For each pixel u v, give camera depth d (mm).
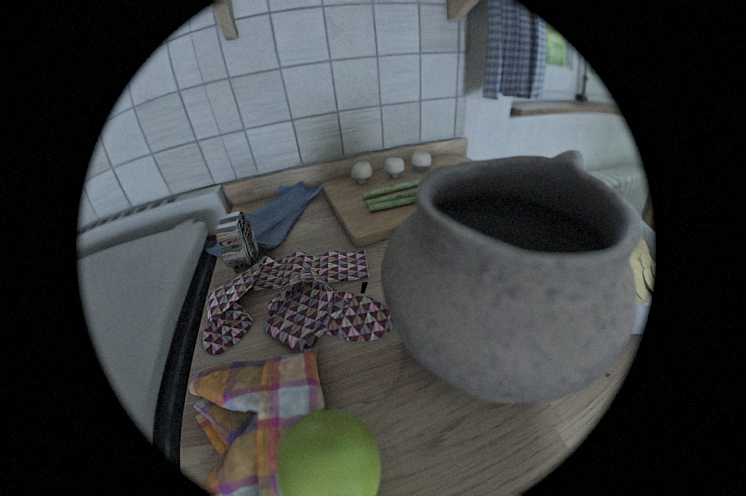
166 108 438
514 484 146
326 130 562
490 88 515
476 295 122
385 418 199
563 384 109
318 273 343
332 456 128
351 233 389
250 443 170
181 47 387
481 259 116
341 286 328
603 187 145
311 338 263
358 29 465
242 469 157
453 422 190
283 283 332
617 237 124
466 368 124
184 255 360
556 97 803
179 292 308
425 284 141
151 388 205
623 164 981
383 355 245
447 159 611
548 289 106
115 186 477
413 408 203
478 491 148
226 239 324
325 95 521
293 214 495
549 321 108
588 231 178
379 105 570
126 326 253
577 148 835
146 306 278
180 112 452
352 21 453
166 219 498
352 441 137
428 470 165
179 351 282
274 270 360
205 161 524
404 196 450
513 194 208
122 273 339
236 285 303
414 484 159
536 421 179
